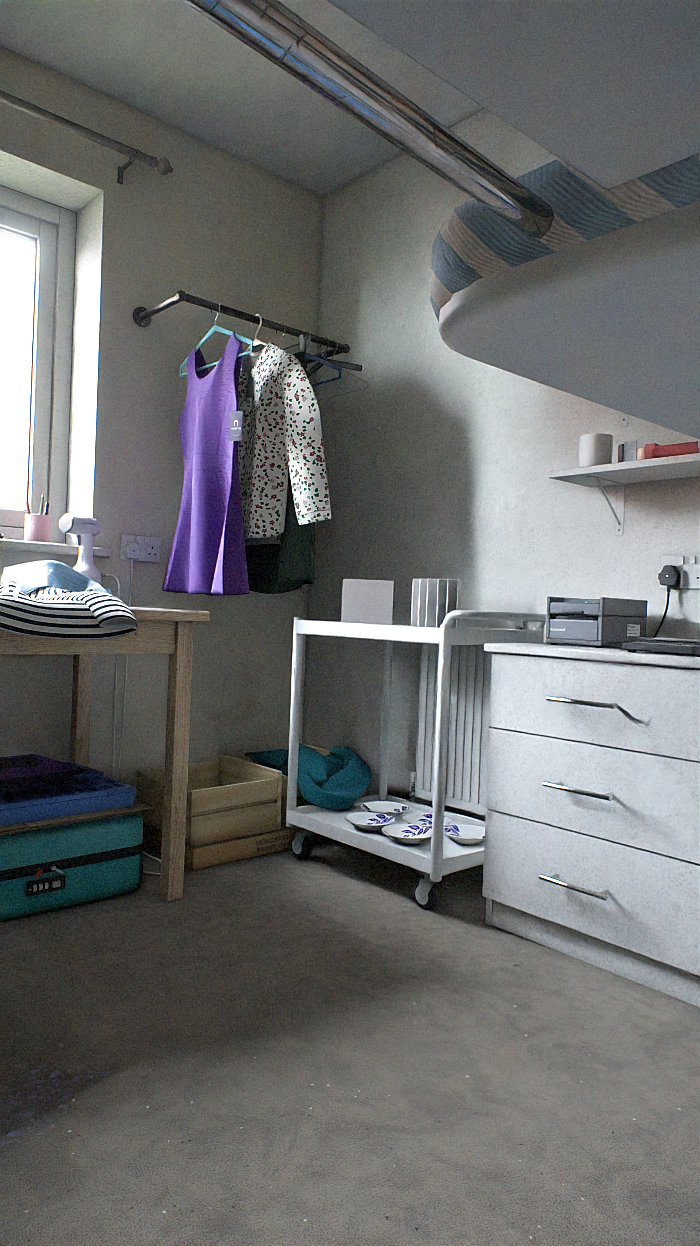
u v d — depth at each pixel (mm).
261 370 2681
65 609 1857
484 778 2505
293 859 2524
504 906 2023
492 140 2635
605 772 1799
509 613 2139
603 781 1802
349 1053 1430
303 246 3221
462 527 2689
